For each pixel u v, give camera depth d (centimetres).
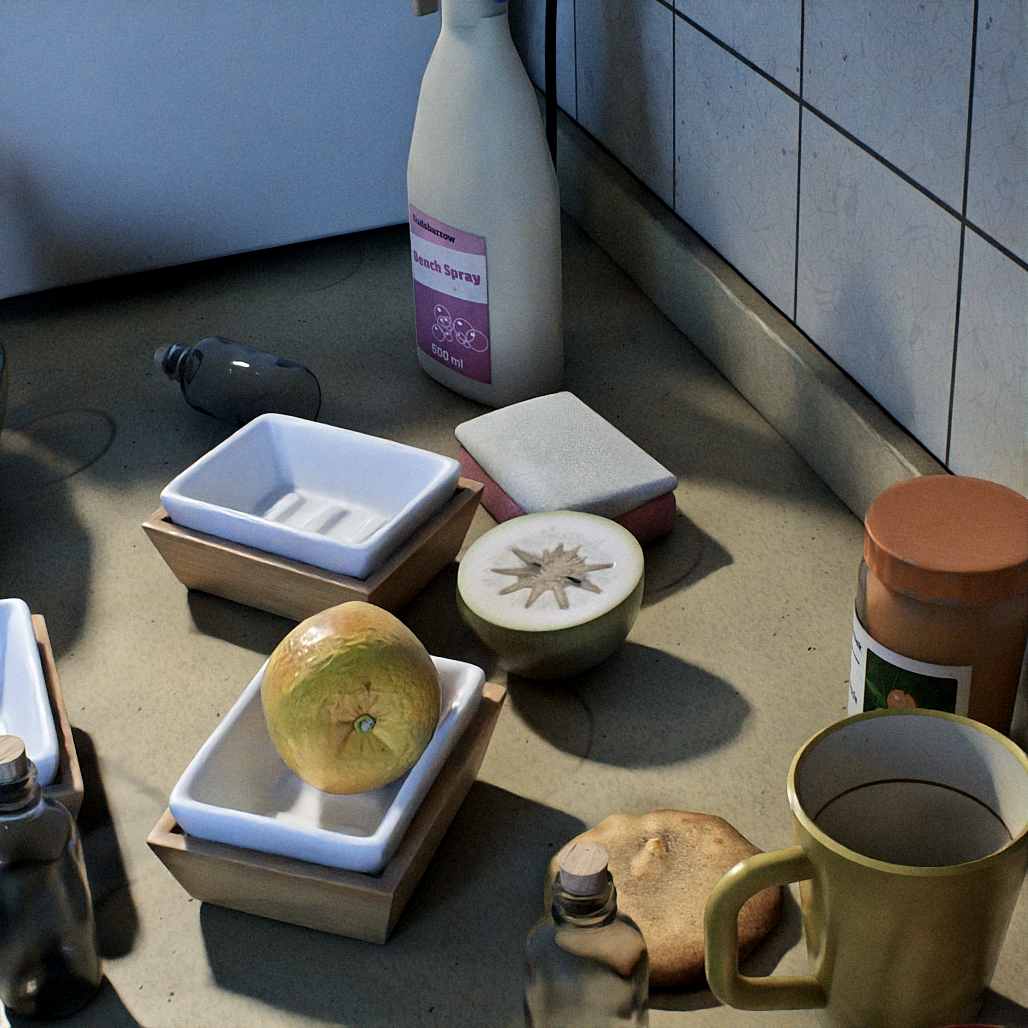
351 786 75.2
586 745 82.9
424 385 109.8
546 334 105.3
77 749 83.7
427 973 72.0
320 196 121.9
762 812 78.9
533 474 94.3
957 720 67.8
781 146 100.1
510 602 84.4
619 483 93.6
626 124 119.5
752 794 79.9
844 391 96.8
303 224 122.3
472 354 106.0
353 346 114.0
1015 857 62.3
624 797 80.0
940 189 85.9
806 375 99.1
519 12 134.0
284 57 117.2
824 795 68.0
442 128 102.2
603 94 122.2
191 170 118.3
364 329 115.8
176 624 91.3
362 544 86.8
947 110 84.0
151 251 119.7
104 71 113.9
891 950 63.7
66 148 115.1
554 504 92.1
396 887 70.5
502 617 83.7
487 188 101.2
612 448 96.5
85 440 106.0
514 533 88.1
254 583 90.1
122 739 84.2
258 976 72.1
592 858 61.4
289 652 74.5
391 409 107.6
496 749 82.9
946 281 87.0
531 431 97.9
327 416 107.2
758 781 80.5
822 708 84.4
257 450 96.0
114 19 112.7
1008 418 84.1
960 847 69.0
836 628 89.3
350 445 94.9
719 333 108.6
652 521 94.6
